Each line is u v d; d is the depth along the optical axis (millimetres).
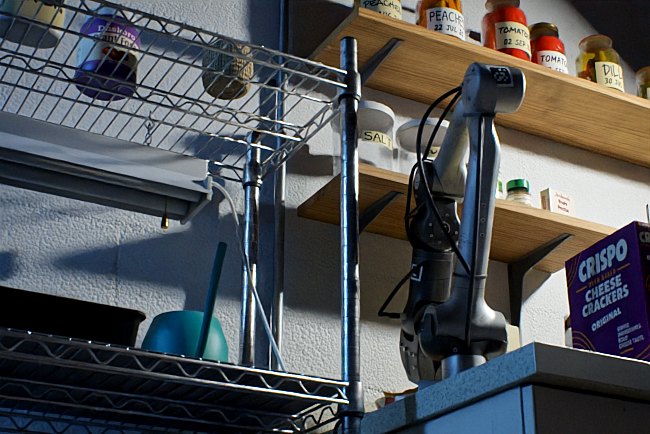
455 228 1733
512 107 1577
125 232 1763
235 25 2020
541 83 2100
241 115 1954
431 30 1969
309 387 1445
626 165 2397
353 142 1562
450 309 1574
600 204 2314
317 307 1886
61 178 1591
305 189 1962
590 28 2508
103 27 1641
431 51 2000
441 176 1726
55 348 1295
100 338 1324
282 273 1850
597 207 2306
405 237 2010
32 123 1548
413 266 1751
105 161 1570
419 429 1454
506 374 1297
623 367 1316
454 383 1387
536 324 2109
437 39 1968
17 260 1659
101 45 1628
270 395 1451
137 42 1673
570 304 1579
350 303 1461
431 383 1548
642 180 2405
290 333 1842
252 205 1836
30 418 1557
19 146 1505
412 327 1735
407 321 1754
